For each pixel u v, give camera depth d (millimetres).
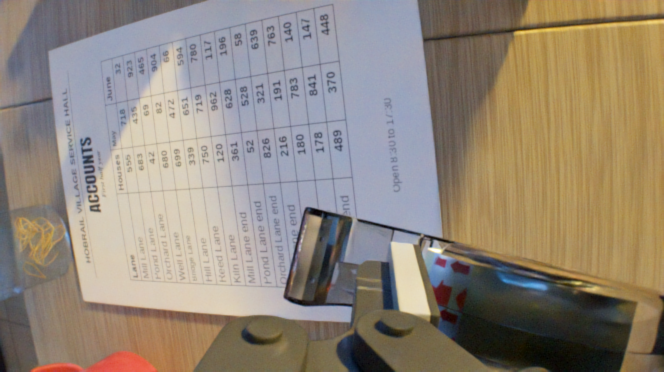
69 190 369
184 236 329
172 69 317
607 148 229
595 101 229
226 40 299
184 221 327
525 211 248
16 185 402
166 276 340
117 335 372
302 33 280
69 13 354
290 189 294
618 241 232
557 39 233
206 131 312
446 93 257
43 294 405
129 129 337
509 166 249
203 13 304
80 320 389
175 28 313
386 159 270
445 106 258
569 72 232
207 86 308
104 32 337
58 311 399
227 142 307
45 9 365
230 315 326
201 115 312
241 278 315
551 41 234
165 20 315
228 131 306
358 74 271
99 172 354
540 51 236
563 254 243
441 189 264
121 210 349
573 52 230
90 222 364
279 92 290
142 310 357
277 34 286
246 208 307
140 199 340
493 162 252
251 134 300
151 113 328
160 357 357
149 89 326
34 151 386
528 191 247
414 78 259
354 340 68
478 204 257
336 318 293
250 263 311
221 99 305
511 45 241
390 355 61
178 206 328
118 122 341
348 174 279
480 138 253
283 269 303
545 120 240
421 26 258
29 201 397
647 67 218
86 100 351
